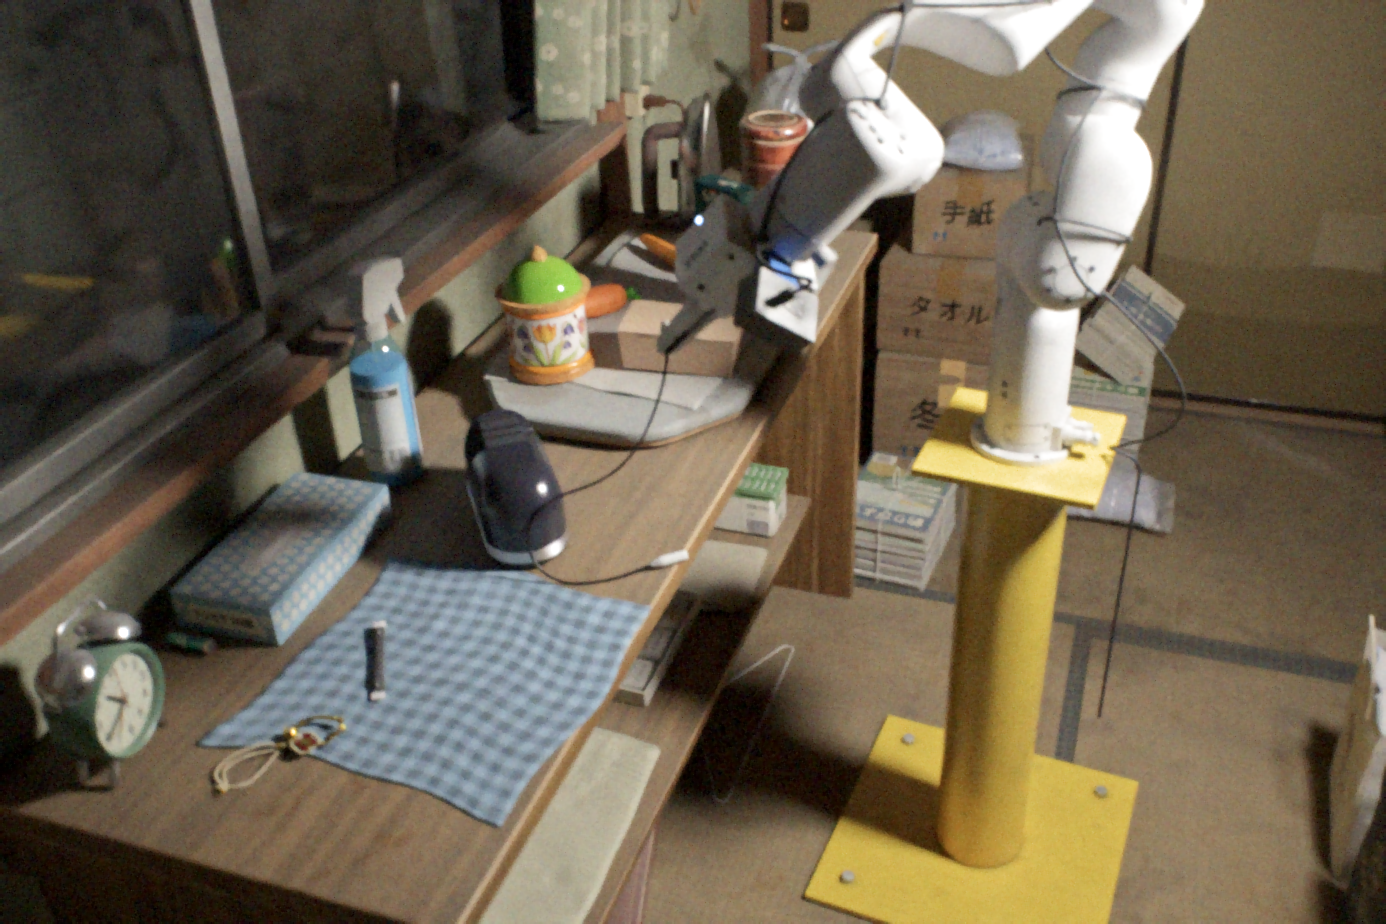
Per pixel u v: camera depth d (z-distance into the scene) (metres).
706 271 1.151
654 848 1.873
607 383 1.646
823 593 2.520
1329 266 2.846
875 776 2.090
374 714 1.185
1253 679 2.271
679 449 1.567
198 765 1.138
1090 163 1.315
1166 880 1.909
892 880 1.912
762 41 2.933
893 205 3.079
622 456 1.558
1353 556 2.564
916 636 2.404
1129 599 2.474
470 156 1.893
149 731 1.147
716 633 2.086
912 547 2.473
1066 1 1.172
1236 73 2.712
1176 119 2.797
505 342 1.834
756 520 2.292
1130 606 2.456
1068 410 1.586
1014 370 1.520
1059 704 2.235
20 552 1.133
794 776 2.114
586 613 1.295
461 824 1.069
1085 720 2.200
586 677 1.218
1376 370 2.926
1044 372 1.511
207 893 1.062
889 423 2.793
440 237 1.732
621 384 1.641
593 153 2.050
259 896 1.038
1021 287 1.488
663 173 2.496
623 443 1.562
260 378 1.413
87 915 1.151
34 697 1.178
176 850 1.056
